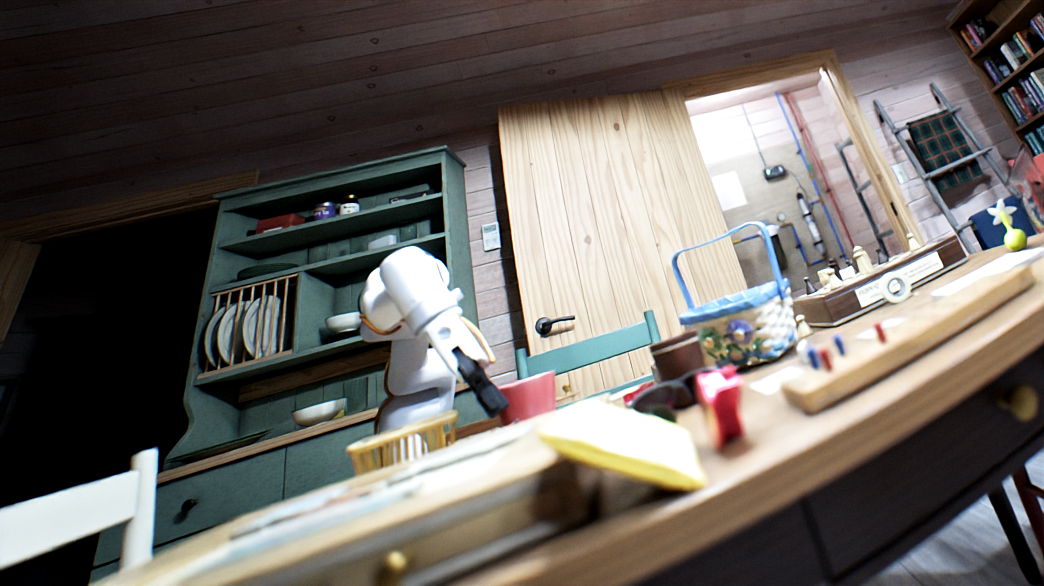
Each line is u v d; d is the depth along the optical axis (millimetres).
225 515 959
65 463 2051
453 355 585
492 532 246
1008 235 695
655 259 1867
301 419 1149
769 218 3514
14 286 1395
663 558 232
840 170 3881
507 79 2282
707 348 685
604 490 317
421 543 234
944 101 2765
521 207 1758
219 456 1012
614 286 1733
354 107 1999
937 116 2621
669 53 2616
